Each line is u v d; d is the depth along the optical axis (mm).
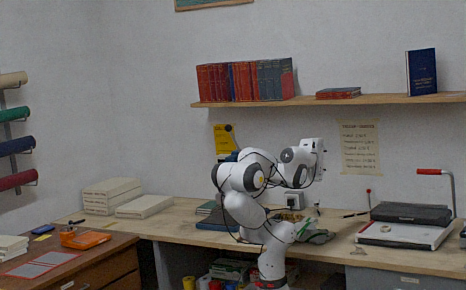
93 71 4084
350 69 3259
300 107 3462
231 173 2435
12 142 3439
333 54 3292
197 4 3666
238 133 3720
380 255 2742
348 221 3229
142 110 4085
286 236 2570
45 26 3765
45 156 3778
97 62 4111
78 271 3039
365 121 3274
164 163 4080
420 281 2604
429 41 3014
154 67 3955
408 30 3057
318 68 3355
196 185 3976
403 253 2737
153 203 3763
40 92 3741
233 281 3345
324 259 2813
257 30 3504
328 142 3416
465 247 2709
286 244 2585
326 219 3297
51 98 3809
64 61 3887
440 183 3132
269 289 2643
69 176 3932
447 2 2932
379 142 3259
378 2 3106
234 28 3581
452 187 2843
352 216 3297
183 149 3970
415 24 3033
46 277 2907
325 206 3510
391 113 3191
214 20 3642
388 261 2669
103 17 4095
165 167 4083
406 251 2755
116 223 3624
